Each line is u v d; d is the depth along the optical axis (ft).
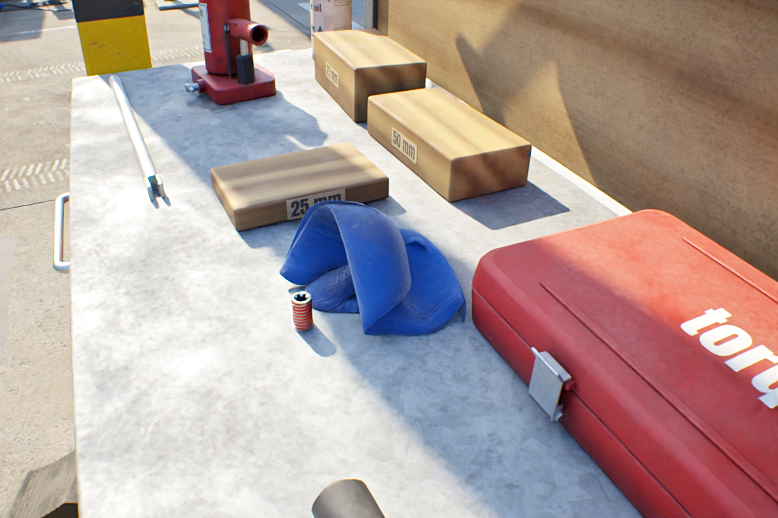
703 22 1.607
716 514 0.898
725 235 1.692
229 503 1.100
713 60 1.606
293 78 3.174
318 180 2.007
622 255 1.451
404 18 3.265
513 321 1.335
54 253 2.245
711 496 0.906
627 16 1.855
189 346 1.457
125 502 1.090
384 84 2.597
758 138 1.531
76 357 1.410
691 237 1.527
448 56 2.929
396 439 1.238
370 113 2.478
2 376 4.886
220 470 1.161
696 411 1.034
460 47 2.812
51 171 8.136
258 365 1.410
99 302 1.588
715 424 1.008
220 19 2.793
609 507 1.100
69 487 3.608
